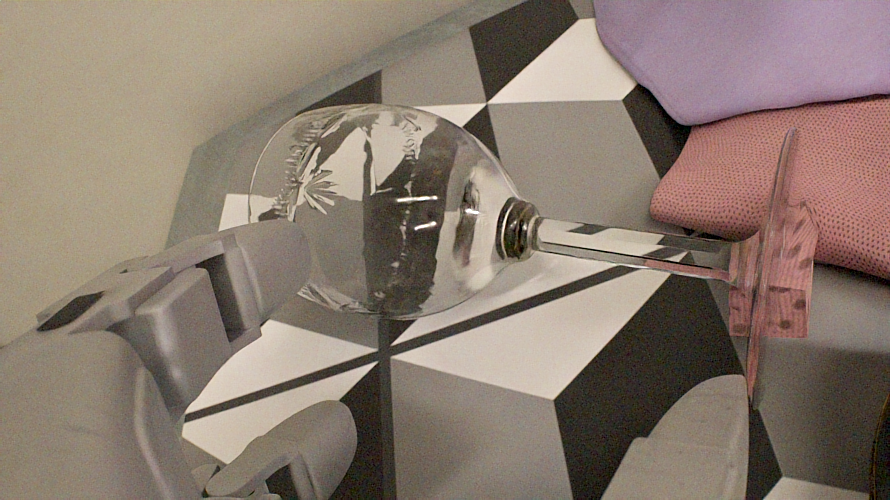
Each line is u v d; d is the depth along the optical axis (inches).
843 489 5.12
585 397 7.07
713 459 2.96
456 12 13.84
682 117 8.36
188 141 16.87
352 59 15.47
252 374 9.88
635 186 8.52
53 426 2.16
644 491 2.86
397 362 8.66
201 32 14.32
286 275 5.93
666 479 2.90
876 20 6.99
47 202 17.91
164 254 5.04
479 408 7.64
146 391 2.83
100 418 2.30
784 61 7.40
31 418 2.19
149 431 2.53
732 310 5.98
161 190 18.16
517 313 8.21
